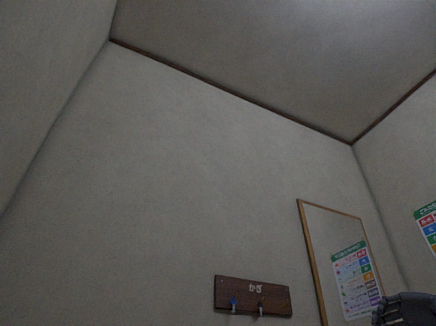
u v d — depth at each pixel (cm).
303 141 168.9
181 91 139.9
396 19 130.1
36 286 63.6
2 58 46.7
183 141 118.6
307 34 137.6
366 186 172.8
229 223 103.7
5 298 60.3
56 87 81.7
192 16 130.7
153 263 81.3
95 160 92.7
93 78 115.6
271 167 137.4
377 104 171.4
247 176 124.7
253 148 140.0
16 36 48.6
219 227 100.4
